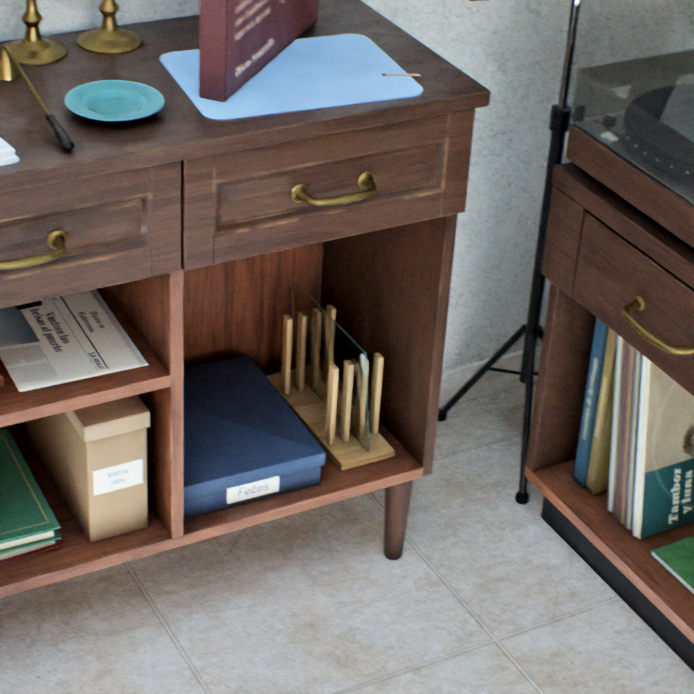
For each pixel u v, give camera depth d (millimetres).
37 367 2106
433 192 2147
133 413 2162
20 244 1888
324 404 2534
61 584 2446
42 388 2071
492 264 2798
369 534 2586
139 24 2223
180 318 2074
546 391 2504
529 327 2668
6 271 1901
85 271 1948
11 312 2218
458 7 2495
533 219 2792
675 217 2102
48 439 2320
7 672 2283
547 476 2574
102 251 1951
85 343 2165
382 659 2345
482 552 2563
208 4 1950
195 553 2524
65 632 2358
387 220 2133
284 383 2541
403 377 2421
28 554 2207
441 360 2335
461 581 2501
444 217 2211
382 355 2467
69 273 1938
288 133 1974
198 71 2090
